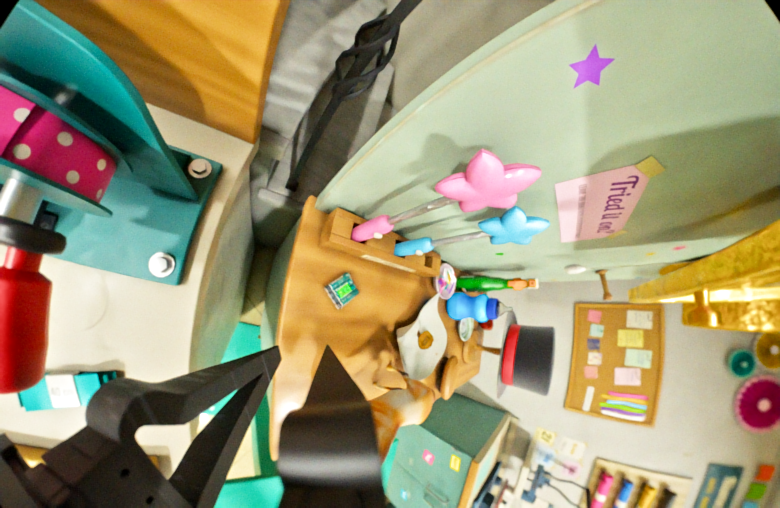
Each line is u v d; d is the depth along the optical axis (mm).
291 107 187
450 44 491
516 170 88
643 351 512
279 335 203
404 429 937
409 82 701
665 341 438
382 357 312
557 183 121
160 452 62
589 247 218
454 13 369
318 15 200
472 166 91
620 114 51
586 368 721
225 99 88
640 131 51
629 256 206
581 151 84
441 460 701
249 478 138
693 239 99
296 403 202
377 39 96
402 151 129
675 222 95
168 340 90
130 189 69
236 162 132
